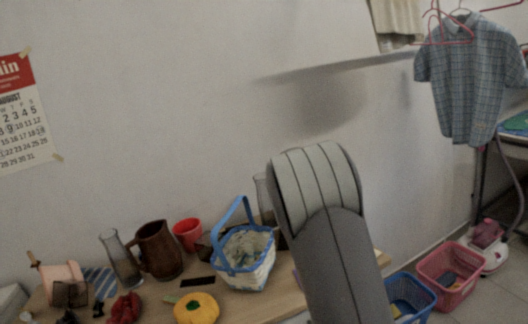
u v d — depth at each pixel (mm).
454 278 1443
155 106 931
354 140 1248
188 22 897
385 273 1588
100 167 911
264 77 1038
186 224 1035
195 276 857
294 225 295
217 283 811
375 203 1393
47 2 716
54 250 907
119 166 935
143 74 891
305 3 1017
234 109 1030
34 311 762
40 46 742
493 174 1826
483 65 909
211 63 961
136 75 883
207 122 1008
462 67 996
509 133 1400
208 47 943
